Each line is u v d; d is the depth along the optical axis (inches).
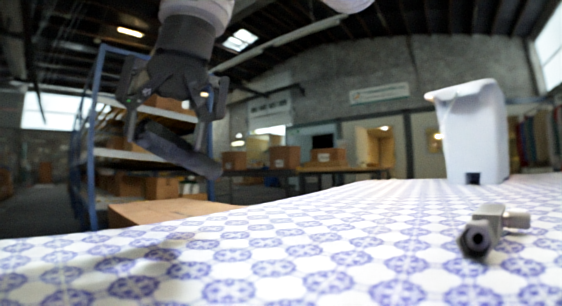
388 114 275.00
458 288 4.11
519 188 15.66
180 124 81.49
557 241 4.20
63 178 486.34
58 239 7.54
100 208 51.48
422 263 6.02
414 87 453.14
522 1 195.84
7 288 2.97
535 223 6.43
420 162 249.37
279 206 19.49
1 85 343.68
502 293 3.23
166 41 9.02
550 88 236.79
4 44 195.65
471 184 24.07
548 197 9.87
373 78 514.55
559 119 49.97
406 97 465.59
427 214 12.28
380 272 5.97
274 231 11.56
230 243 9.62
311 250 8.51
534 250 4.39
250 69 701.24
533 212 7.91
